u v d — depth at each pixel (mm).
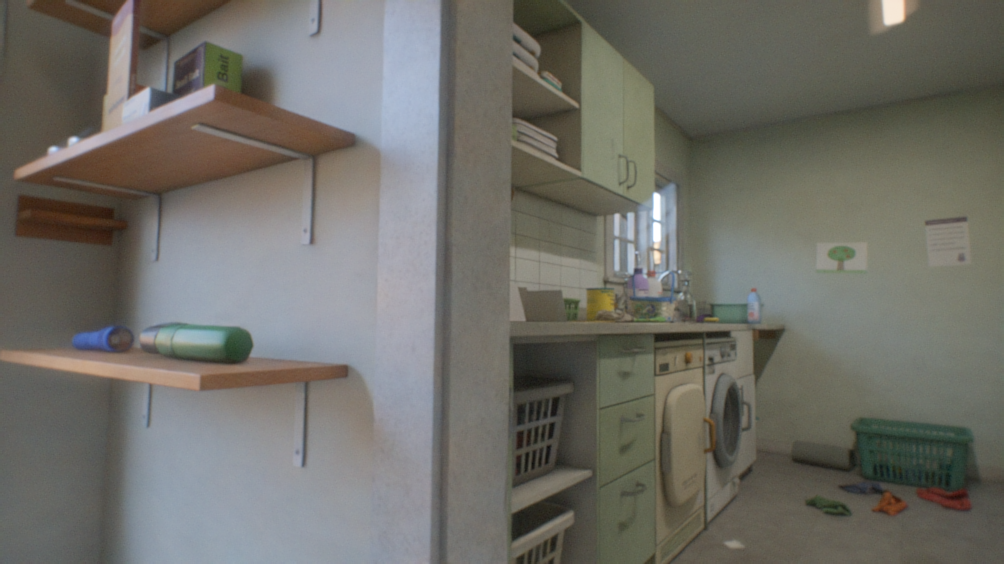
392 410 700
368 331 760
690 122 4232
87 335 1012
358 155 795
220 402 958
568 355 1758
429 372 670
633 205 2841
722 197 4419
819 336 3980
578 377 1734
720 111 4006
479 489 710
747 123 4239
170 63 1143
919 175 3710
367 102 791
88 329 1182
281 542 839
